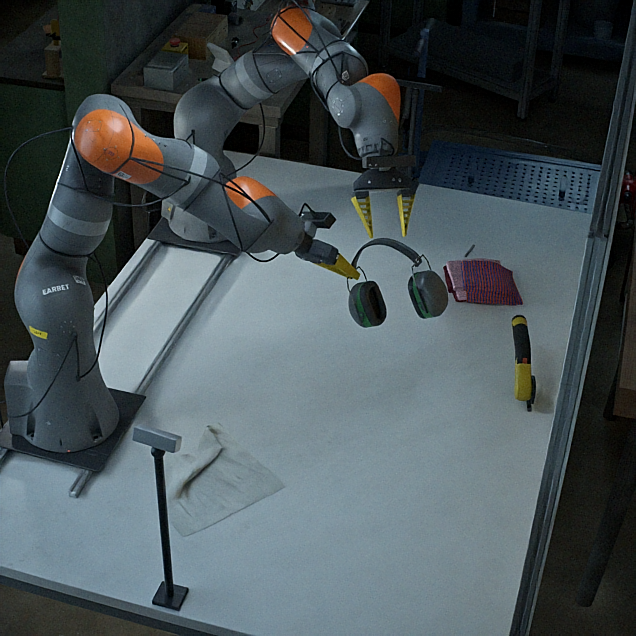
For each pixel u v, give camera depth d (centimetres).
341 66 291.3
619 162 186.6
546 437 294.2
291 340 323.1
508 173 508.4
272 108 403.1
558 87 601.6
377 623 246.6
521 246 363.3
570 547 361.2
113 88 415.2
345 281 345.9
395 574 257.6
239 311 333.0
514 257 358.3
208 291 338.9
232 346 320.3
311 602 250.7
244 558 260.2
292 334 325.2
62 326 261.0
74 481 274.8
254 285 343.1
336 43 301.9
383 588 254.3
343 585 254.8
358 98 283.6
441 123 582.2
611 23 624.5
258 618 246.9
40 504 271.3
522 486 280.2
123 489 276.2
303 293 340.6
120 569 256.5
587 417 410.0
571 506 375.3
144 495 274.8
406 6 648.0
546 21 641.3
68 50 409.6
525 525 270.0
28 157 451.8
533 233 369.4
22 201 465.0
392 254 357.8
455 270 346.0
